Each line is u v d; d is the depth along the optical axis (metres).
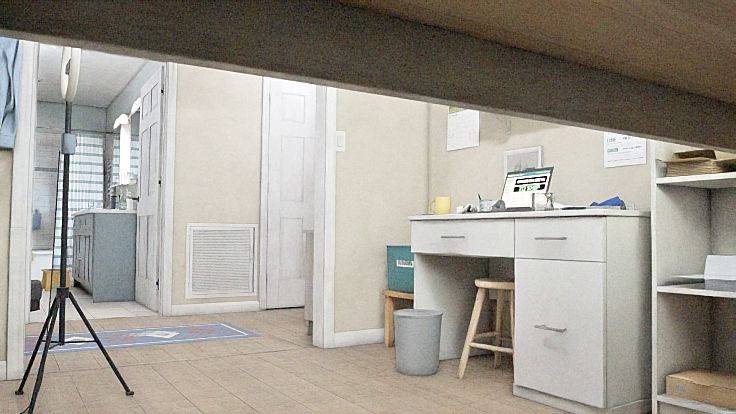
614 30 0.548
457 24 0.540
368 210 3.557
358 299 3.498
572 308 2.150
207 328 3.974
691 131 0.776
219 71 4.862
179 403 2.230
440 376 2.711
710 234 2.247
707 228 2.236
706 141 0.796
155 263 4.748
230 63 0.439
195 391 2.405
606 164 2.681
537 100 0.616
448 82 0.552
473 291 3.197
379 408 2.203
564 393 2.165
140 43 0.405
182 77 4.697
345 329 3.444
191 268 4.681
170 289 4.576
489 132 3.342
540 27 0.544
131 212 5.532
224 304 4.809
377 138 3.609
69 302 5.338
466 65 0.565
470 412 2.160
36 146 7.909
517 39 0.579
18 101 2.529
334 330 3.405
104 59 6.039
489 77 0.580
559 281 2.204
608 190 2.672
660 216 2.067
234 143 4.911
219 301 4.798
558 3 0.487
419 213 3.761
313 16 0.478
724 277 1.855
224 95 4.878
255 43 0.450
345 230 3.467
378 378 2.665
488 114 3.353
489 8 0.500
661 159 2.083
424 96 0.537
